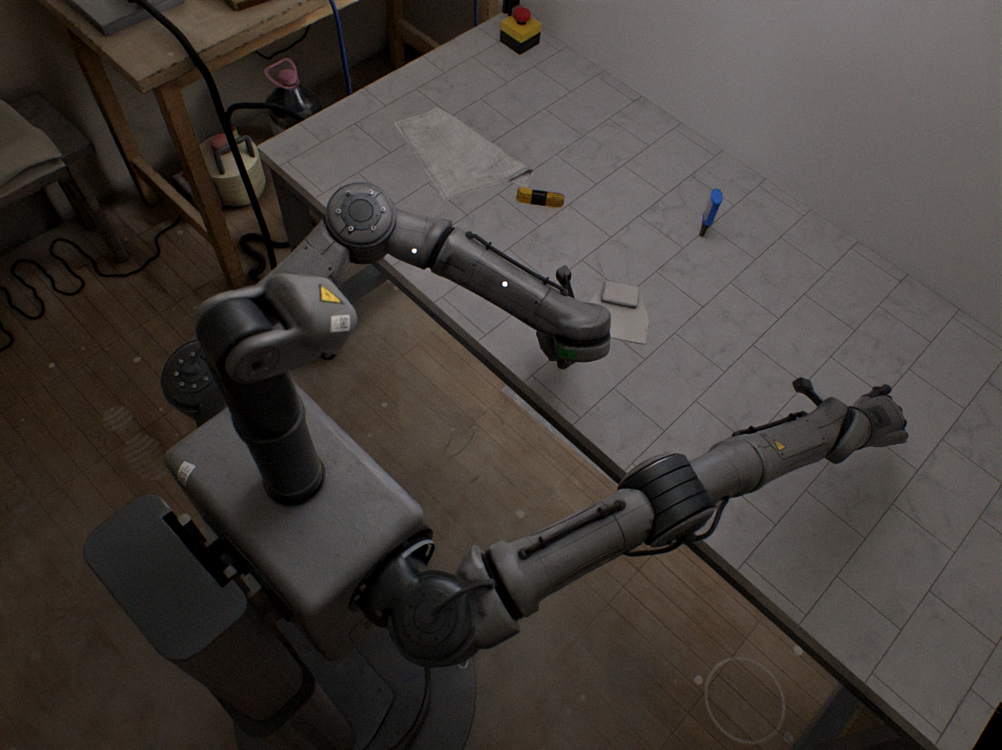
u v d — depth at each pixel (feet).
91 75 6.865
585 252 5.015
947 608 3.957
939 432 4.503
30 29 6.648
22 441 6.783
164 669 5.911
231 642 2.574
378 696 5.442
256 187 8.231
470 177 5.279
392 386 7.344
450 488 6.851
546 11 6.048
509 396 7.380
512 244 5.004
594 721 5.945
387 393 7.301
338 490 2.796
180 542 2.598
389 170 5.265
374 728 5.334
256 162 8.064
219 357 1.959
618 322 4.733
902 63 4.341
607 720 5.956
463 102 5.675
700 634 6.348
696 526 2.861
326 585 2.619
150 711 5.755
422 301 4.834
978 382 4.709
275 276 2.091
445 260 3.459
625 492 2.885
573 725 5.920
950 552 4.118
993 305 4.814
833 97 4.758
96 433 6.873
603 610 6.392
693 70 5.384
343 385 7.311
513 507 6.802
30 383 7.080
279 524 2.714
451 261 3.478
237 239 8.125
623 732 5.920
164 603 2.491
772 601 3.914
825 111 4.851
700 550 4.215
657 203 5.290
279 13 5.964
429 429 7.137
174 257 7.943
